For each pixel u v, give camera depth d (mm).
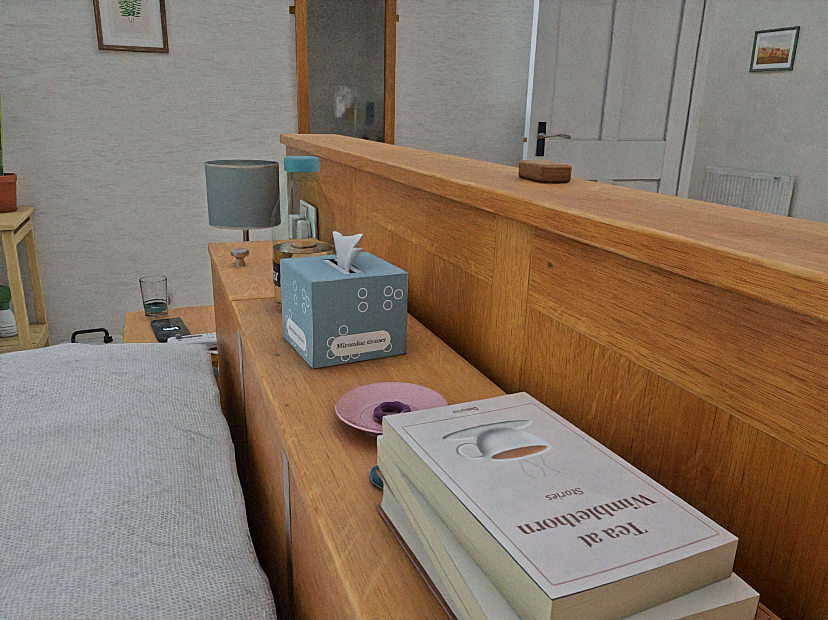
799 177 4311
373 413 558
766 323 374
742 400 395
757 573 397
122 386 871
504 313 665
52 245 2465
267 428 675
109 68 2364
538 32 2707
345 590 374
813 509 357
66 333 2575
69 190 2432
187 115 2505
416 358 711
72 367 916
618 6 2808
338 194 1239
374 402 587
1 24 2211
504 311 664
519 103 3003
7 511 614
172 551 582
